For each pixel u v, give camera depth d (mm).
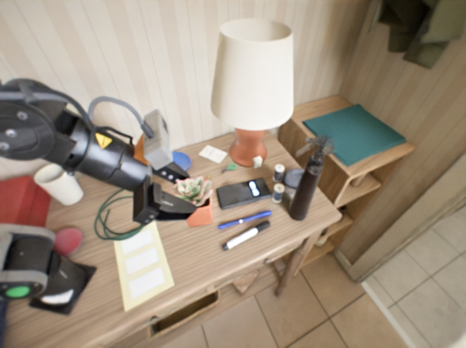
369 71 791
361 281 1211
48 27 427
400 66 695
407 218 810
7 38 412
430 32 484
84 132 240
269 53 432
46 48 445
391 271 1249
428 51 537
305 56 743
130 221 553
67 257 490
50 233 389
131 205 585
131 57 520
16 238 359
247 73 451
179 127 704
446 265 1282
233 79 469
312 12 651
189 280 465
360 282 1206
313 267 1254
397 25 598
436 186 692
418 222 777
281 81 478
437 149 670
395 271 1250
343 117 792
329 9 669
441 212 710
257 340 1025
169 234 533
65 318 415
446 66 595
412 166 751
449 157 648
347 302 1139
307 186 476
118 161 265
